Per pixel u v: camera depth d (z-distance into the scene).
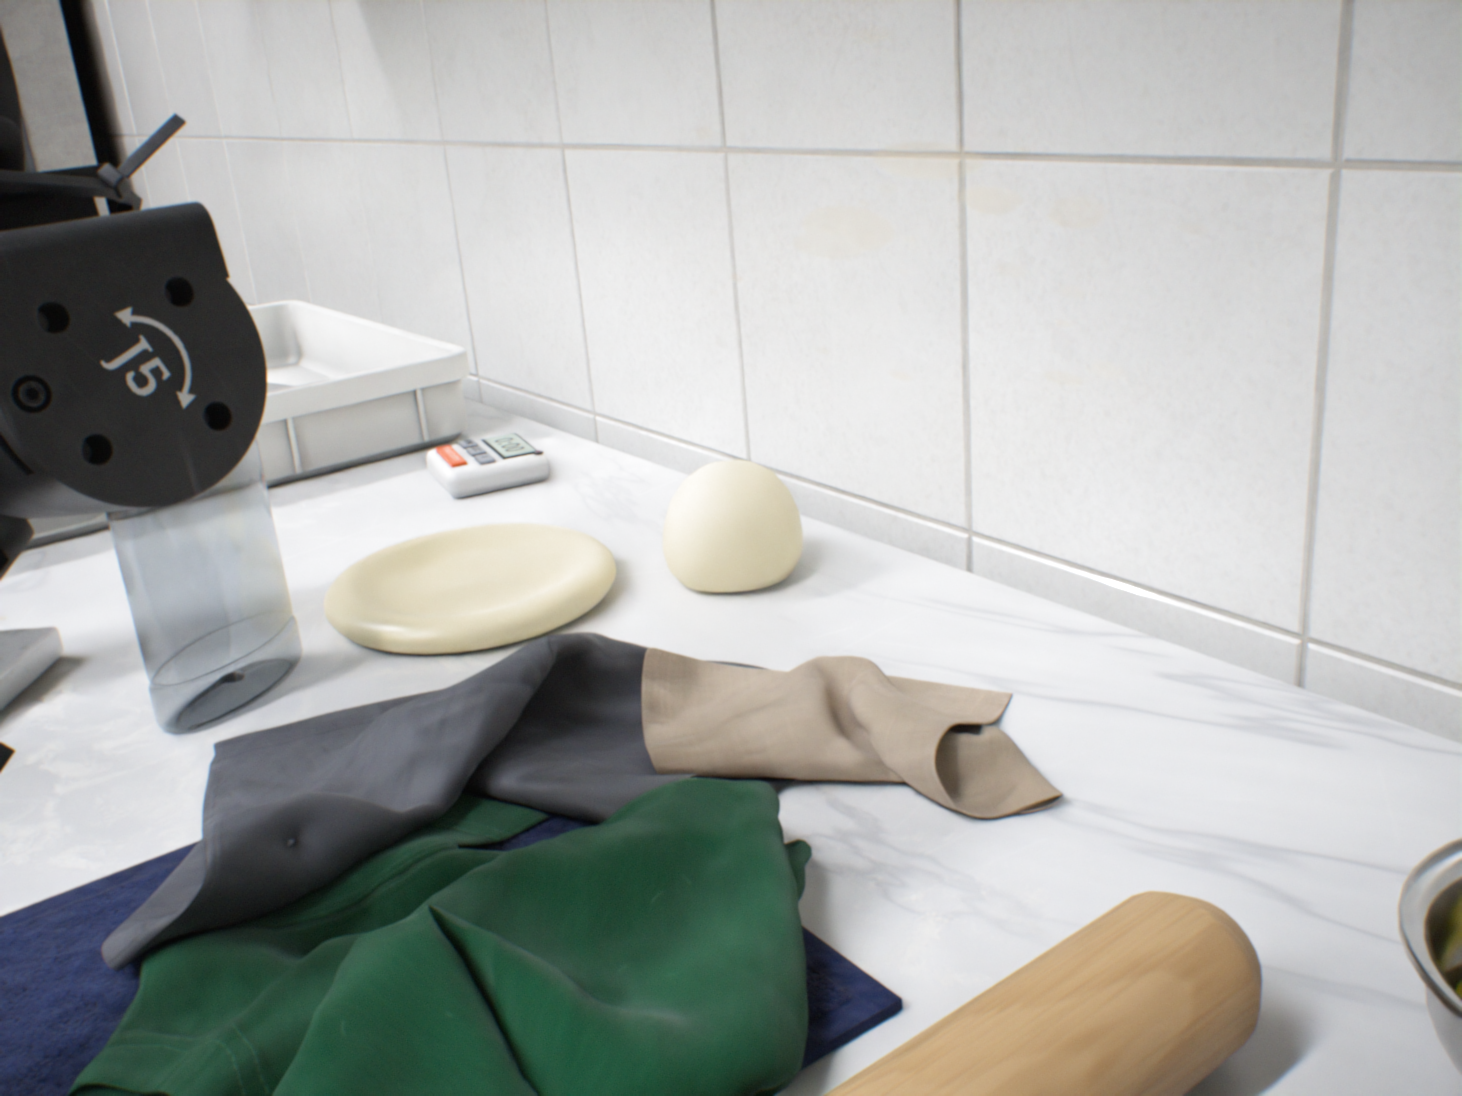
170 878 0.508
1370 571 0.569
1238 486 0.610
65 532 0.919
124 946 0.450
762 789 0.487
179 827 0.553
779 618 0.699
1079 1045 0.335
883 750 0.534
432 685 0.659
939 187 0.708
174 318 0.303
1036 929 0.447
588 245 1.012
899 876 0.481
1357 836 0.480
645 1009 0.392
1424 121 0.503
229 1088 0.379
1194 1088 0.376
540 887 0.446
